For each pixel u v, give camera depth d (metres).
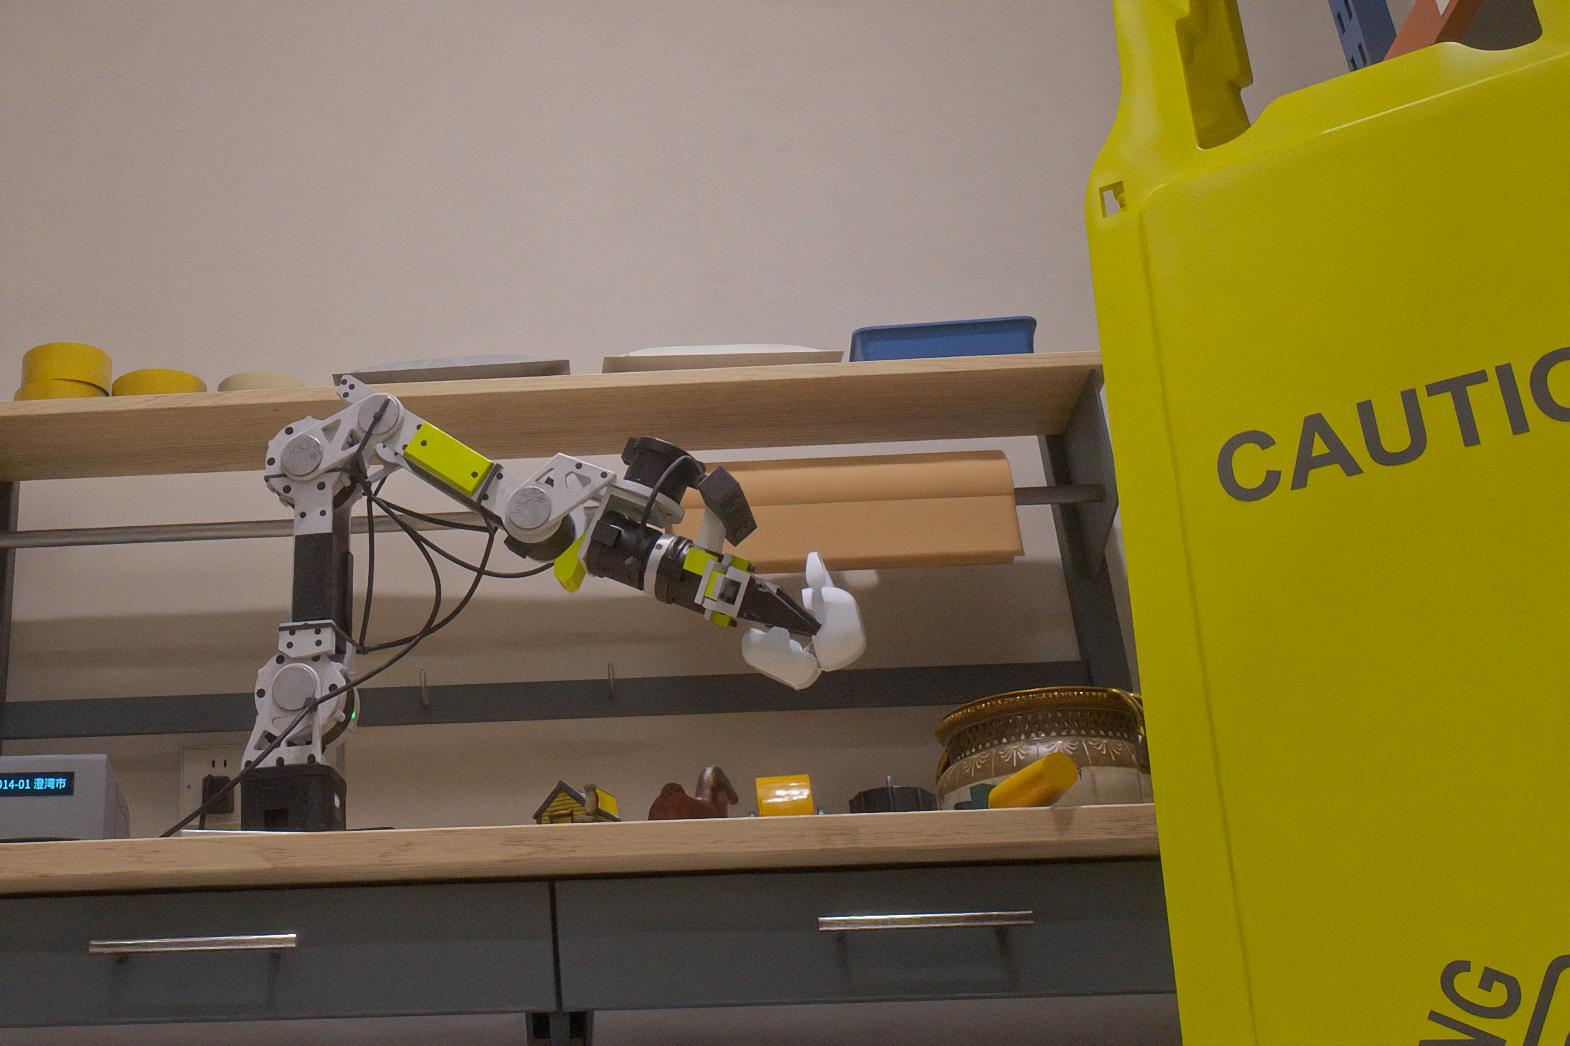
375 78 3.045
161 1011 1.880
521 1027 1.957
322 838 1.905
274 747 2.041
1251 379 0.893
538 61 3.038
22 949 1.916
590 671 2.583
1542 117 0.881
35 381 2.599
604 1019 1.931
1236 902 0.786
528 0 3.093
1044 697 2.172
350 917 1.908
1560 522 0.787
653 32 3.048
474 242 2.897
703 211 2.894
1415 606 0.801
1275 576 0.840
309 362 2.824
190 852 1.908
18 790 2.222
